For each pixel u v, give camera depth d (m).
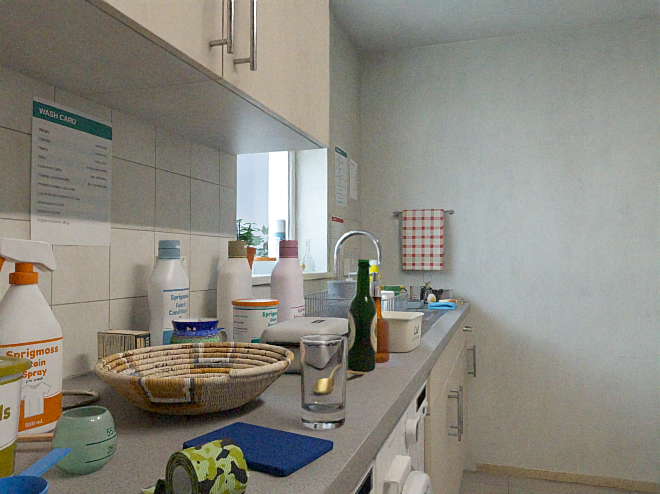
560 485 2.690
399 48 3.069
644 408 2.636
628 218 2.684
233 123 1.241
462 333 2.534
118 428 0.705
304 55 1.330
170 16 0.791
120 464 0.580
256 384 0.743
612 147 2.717
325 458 0.598
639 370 2.648
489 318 2.876
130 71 0.900
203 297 1.458
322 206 2.525
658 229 2.641
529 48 2.856
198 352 0.962
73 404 0.800
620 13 2.633
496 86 2.902
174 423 0.726
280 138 1.393
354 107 3.008
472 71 2.944
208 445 0.478
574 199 2.764
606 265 2.708
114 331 1.009
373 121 3.111
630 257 2.676
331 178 2.588
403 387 0.933
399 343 1.276
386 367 1.108
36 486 0.433
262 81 1.094
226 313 1.411
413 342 1.314
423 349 1.332
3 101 0.878
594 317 2.718
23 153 0.913
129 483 0.531
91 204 1.061
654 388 2.626
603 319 2.705
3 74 0.878
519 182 2.850
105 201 1.099
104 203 1.096
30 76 0.925
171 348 0.951
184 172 1.376
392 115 3.077
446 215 2.964
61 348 0.708
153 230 1.252
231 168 1.616
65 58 0.842
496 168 2.889
